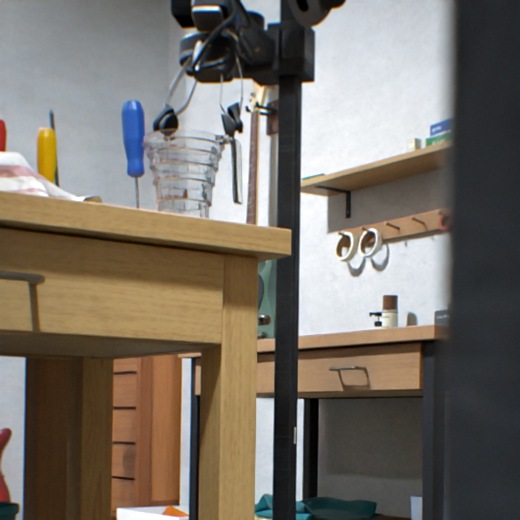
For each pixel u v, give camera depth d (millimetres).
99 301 1342
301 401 4075
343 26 3921
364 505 3605
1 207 1248
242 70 2159
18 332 1290
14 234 1280
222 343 1454
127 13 5293
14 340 1392
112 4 5248
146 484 4690
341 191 3854
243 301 1471
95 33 5197
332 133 3960
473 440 129
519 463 123
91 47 5185
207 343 1431
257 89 4179
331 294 3946
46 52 5056
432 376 2744
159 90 5392
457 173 131
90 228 1311
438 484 2747
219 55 1637
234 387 1463
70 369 1815
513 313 124
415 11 3623
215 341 1436
